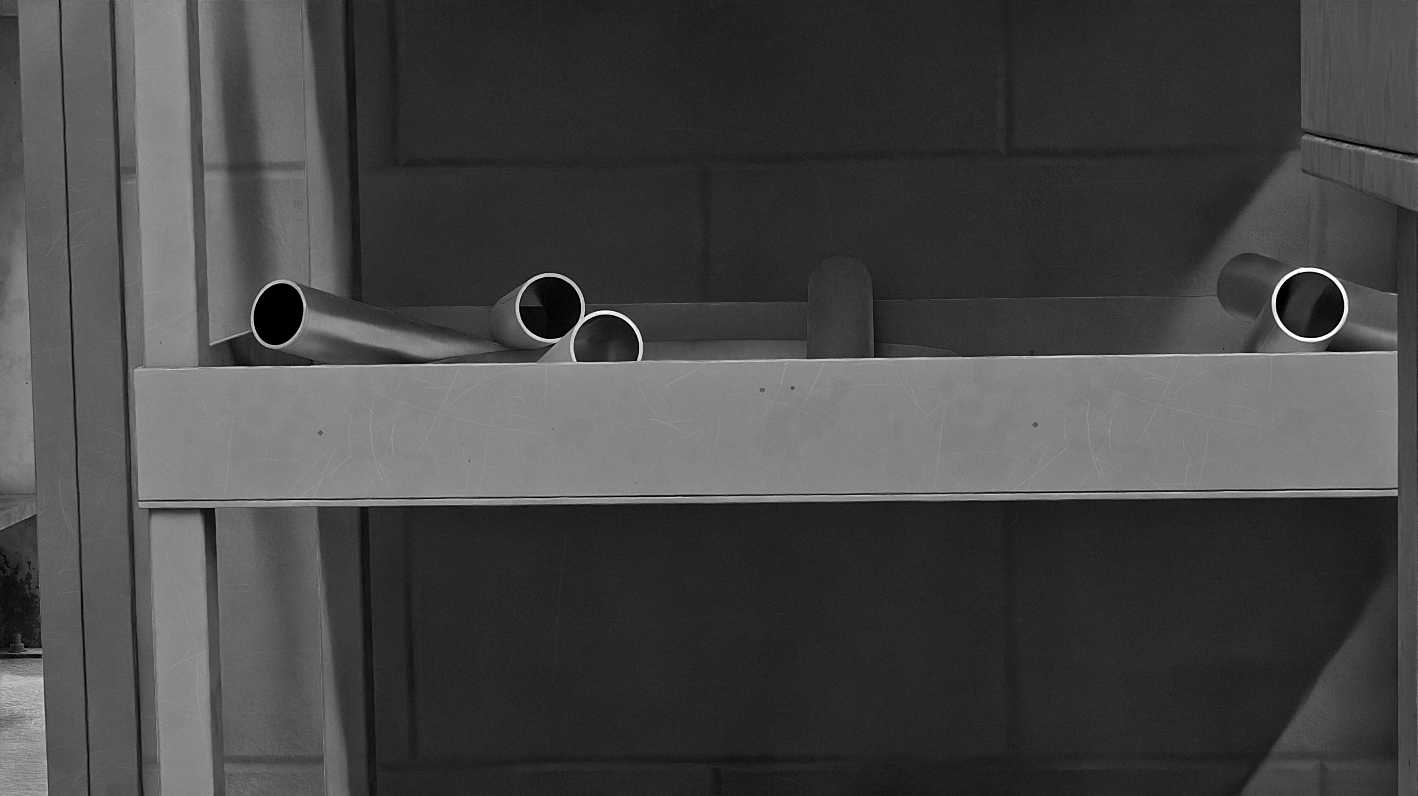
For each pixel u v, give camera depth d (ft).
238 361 6.557
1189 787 7.474
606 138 7.459
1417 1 2.303
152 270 5.819
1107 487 5.690
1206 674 7.447
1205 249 7.362
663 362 5.740
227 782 7.674
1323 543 7.397
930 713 7.512
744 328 7.226
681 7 7.418
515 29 7.456
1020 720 7.495
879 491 5.726
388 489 5.803
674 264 7.471
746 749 7.557
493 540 7.566
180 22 5.775
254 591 7.627
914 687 7.509
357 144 7.254
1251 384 5.652
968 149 7.389
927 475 5.716
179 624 5.873
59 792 7.678
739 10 7.407
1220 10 7.312
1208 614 7.435
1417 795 3.085
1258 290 6.430
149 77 5.789
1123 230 7.375
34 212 7.559
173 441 5.830
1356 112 2.732
